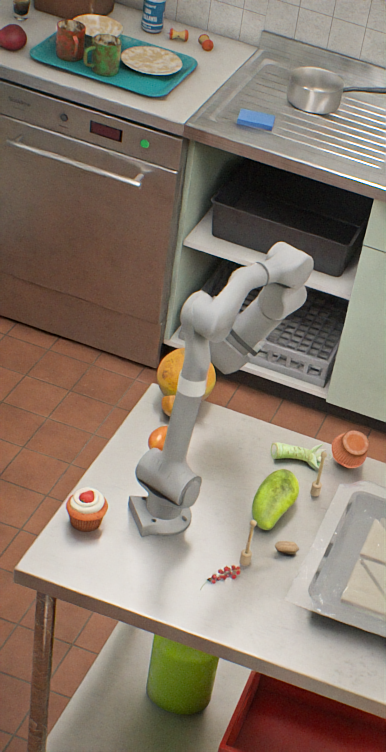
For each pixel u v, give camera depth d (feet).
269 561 7.772
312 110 12.283
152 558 7.606
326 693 7.203
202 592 7.478
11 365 13.243
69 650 10.607
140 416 8.562
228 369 8.158
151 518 7.739
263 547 7.853
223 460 8.388
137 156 12.031
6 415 12.646
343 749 9.373
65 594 7.349
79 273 13.035
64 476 12.152
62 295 13.355
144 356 13.525
